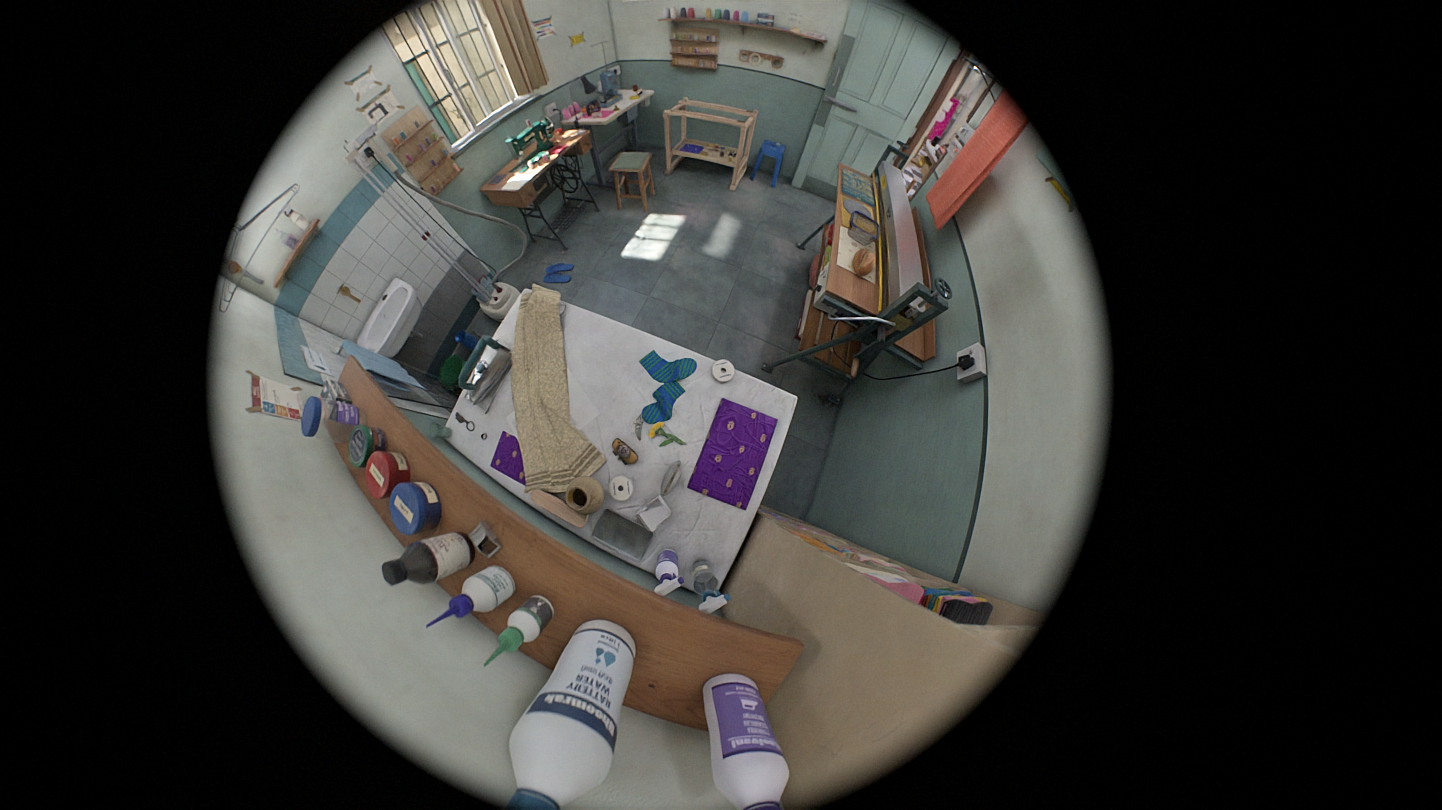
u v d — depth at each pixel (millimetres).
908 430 866
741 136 1684
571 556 288
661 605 264
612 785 91
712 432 786
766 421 779
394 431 348
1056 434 234
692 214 2135
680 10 1002
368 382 383
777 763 87
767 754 98
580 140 1519
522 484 773
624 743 153
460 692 135
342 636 95
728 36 1139
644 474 767
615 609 265
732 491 730
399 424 351
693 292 1882
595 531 722
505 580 262
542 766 62
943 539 487
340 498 259
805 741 132
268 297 452
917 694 84
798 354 1337
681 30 1185
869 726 94
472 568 282
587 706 123
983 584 285
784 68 1243
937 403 741
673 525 719
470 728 100
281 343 394
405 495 271
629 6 1022
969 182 511
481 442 820
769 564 520
